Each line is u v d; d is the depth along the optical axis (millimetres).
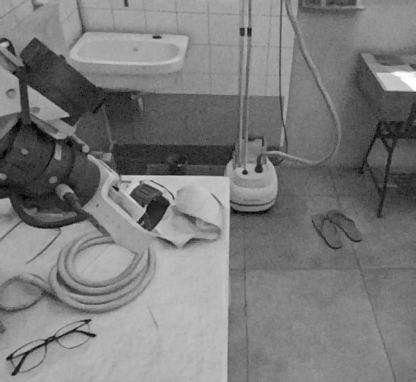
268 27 2023
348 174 2567
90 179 383
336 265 1973
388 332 1703
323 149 2516
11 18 1350
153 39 1946
